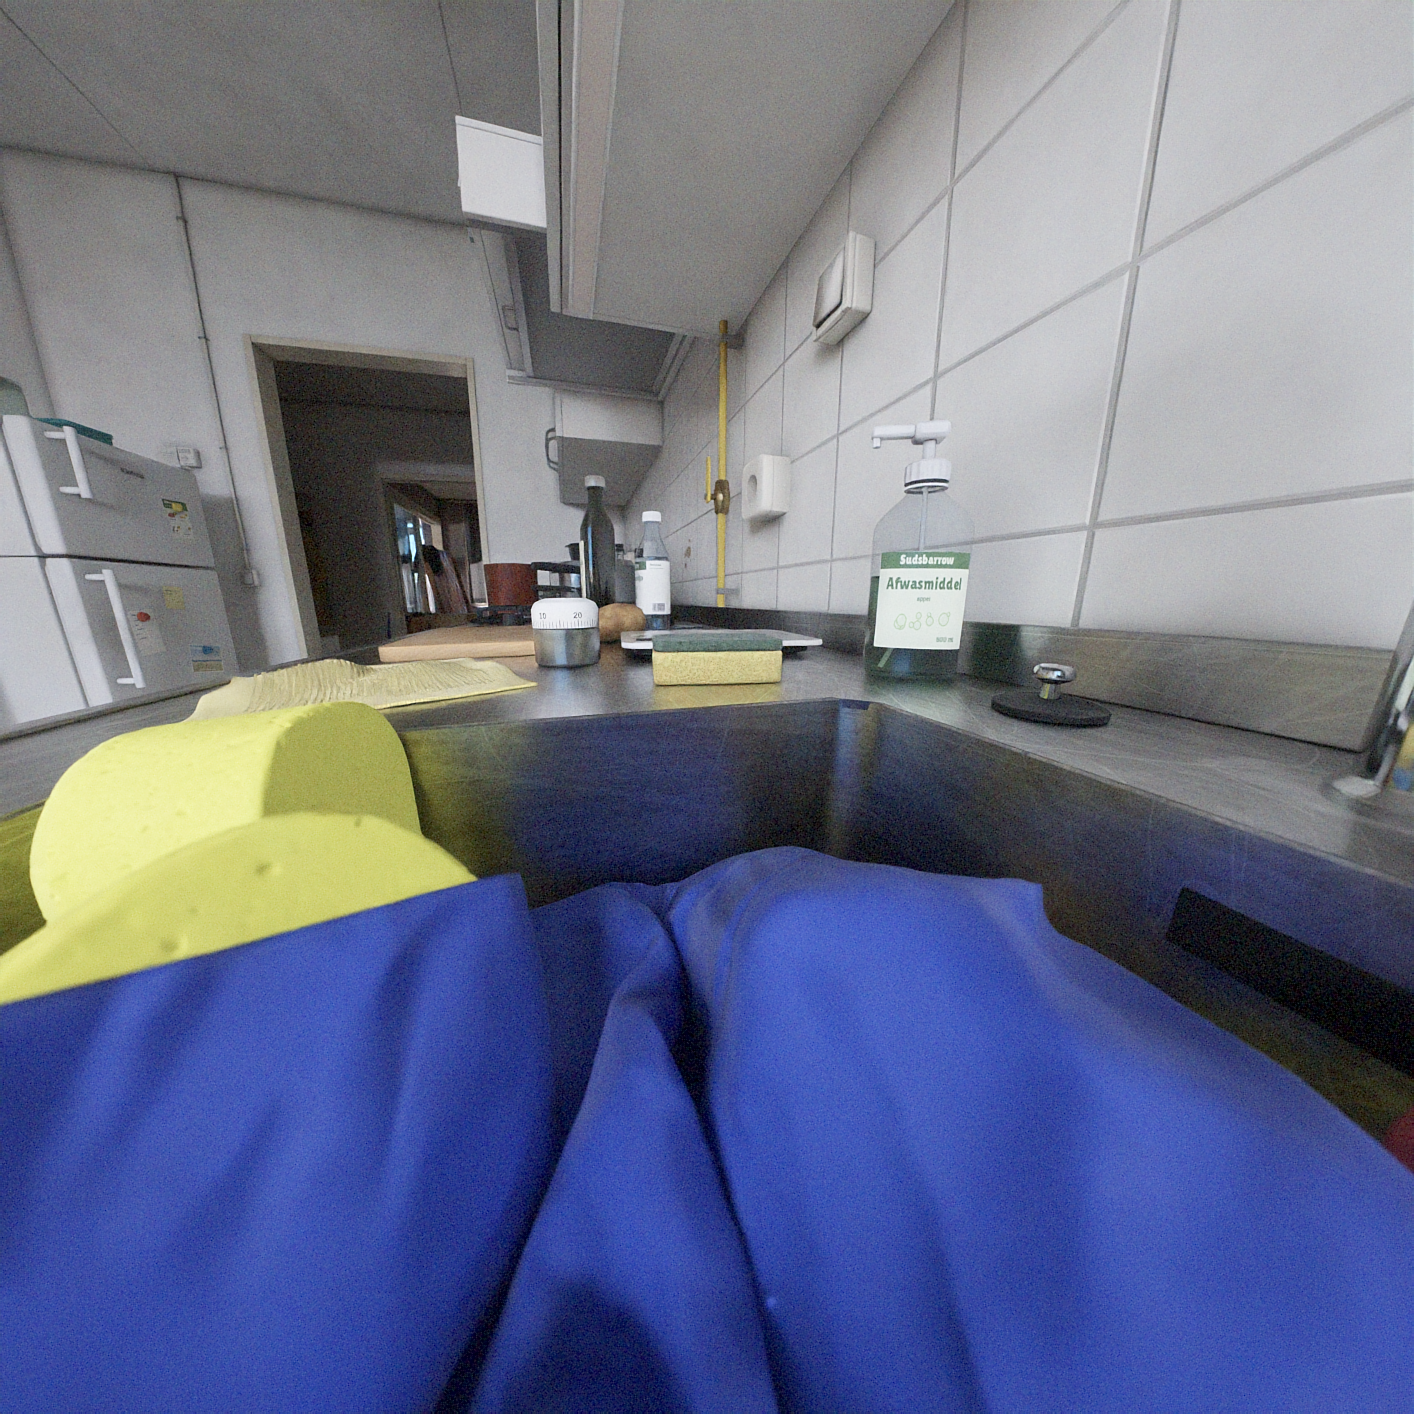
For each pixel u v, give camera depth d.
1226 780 0.143
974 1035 0.065
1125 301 0.238
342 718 0.155
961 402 0.348
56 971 0.052
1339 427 0.172
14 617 1.039
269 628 1.909
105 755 0.116
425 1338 0.057
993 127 0.298
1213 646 0.209
